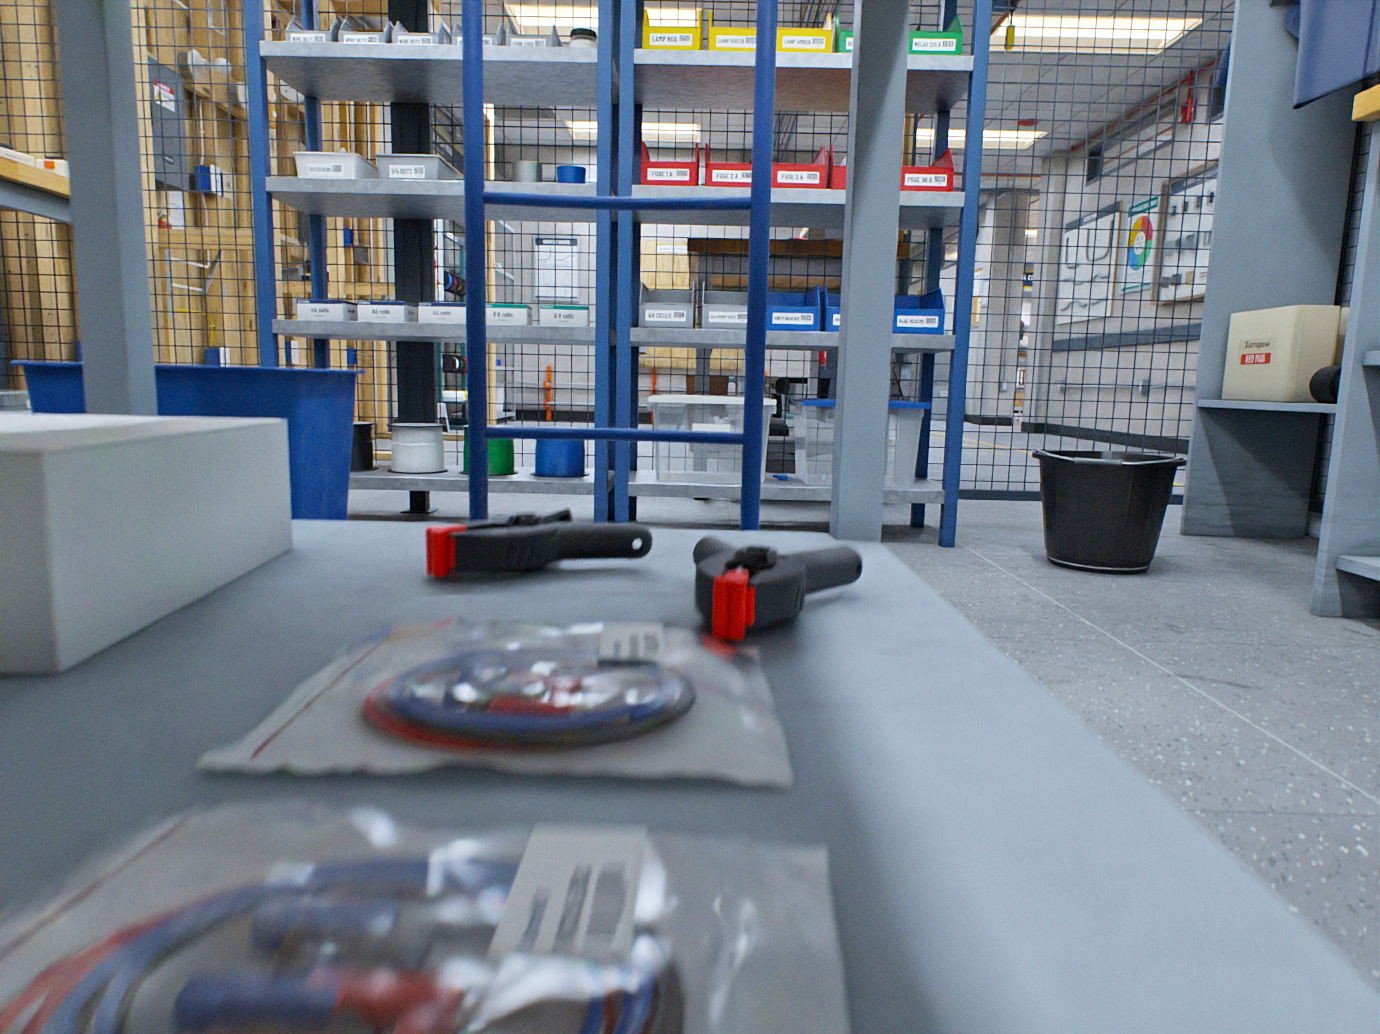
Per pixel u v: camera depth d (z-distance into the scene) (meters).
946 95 2.363
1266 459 2.603
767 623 0.476
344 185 2.231
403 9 2.518
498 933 0.181
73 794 0.284
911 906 0.234
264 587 0.564
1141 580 1.991
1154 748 1.051
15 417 0.614
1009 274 10.081
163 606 0.488
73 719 0.345
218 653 0.430
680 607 0.539
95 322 0.766
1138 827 0.279
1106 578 2.004
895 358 3.211
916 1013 0.194
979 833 0.273
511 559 0.599
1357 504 1.668
